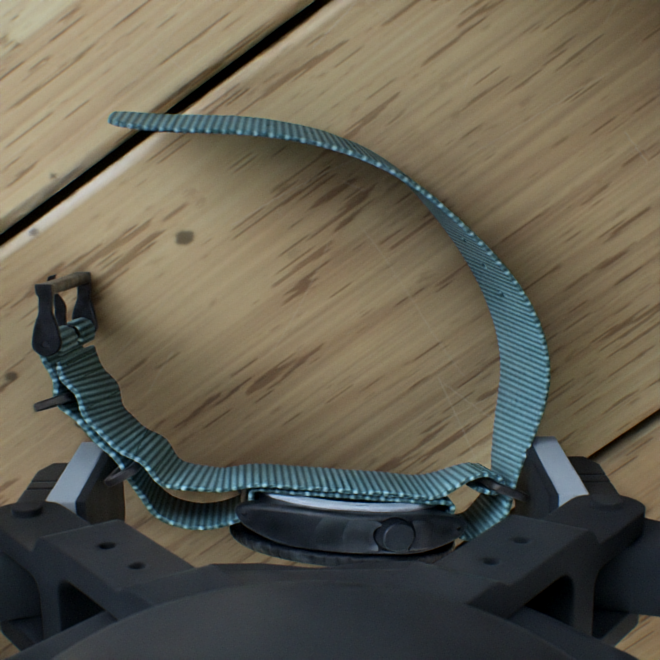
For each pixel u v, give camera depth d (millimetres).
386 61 238
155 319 249
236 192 243
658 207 251
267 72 237
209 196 243
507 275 230
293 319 252
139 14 232
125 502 260
